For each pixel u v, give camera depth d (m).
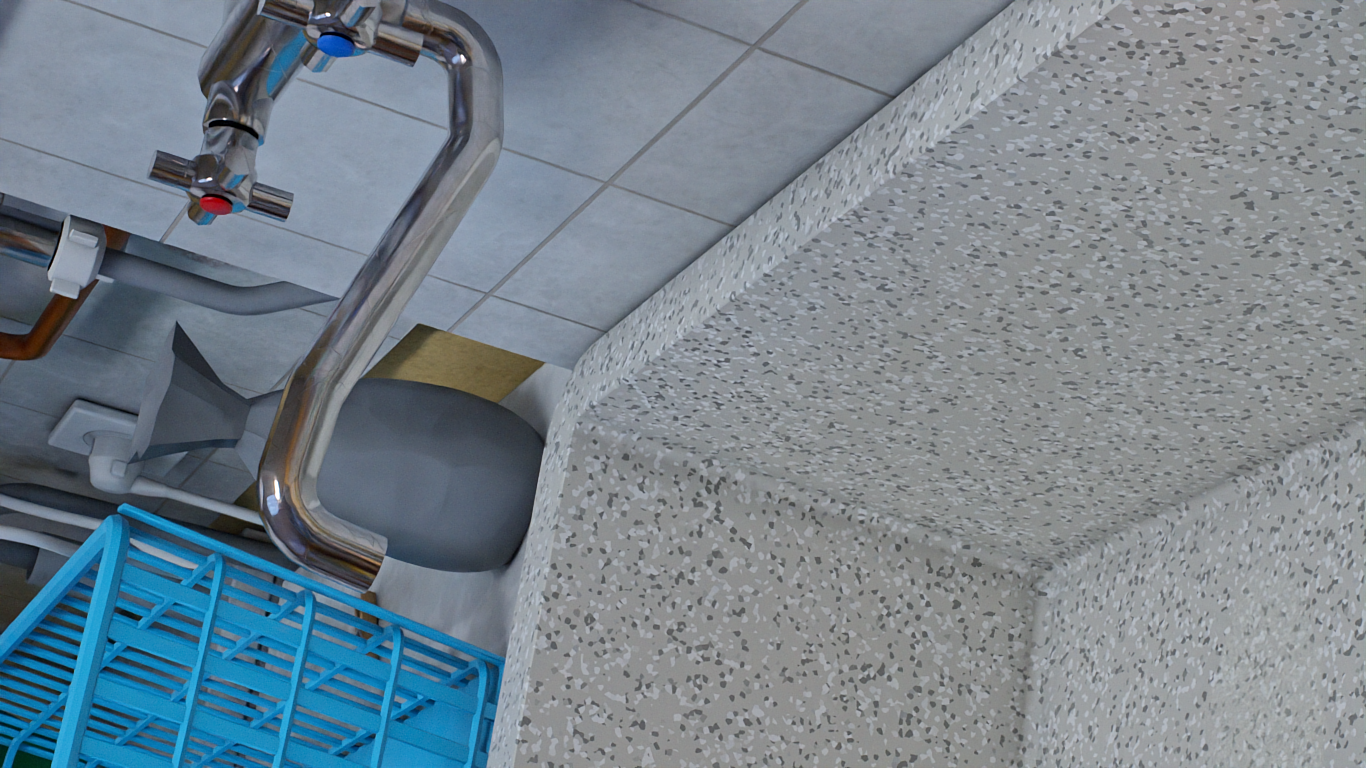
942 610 1.430
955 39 1.074
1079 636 1.413
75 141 1.270
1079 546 1.421
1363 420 1.225
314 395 0.957
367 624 1.454
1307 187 1.048
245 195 1.052
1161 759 1.307
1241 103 1.001
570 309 1.361
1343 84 0.978
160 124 1.241
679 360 1.294
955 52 1.072
